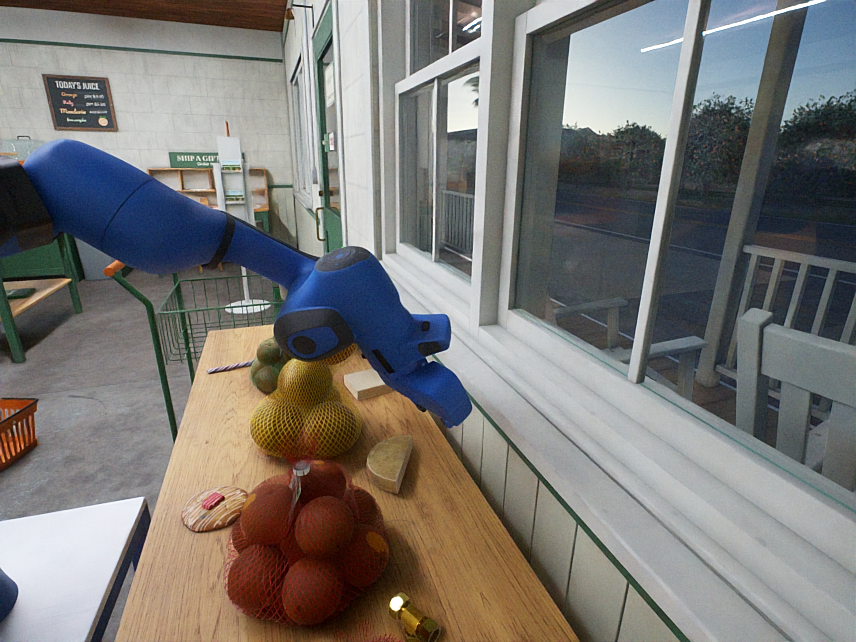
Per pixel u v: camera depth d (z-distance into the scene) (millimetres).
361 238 1903
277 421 813
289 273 675
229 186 3700
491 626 537
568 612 649
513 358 799
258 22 4926
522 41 748
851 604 343
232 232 595
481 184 851
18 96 4660
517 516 773
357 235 1982
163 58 4981
